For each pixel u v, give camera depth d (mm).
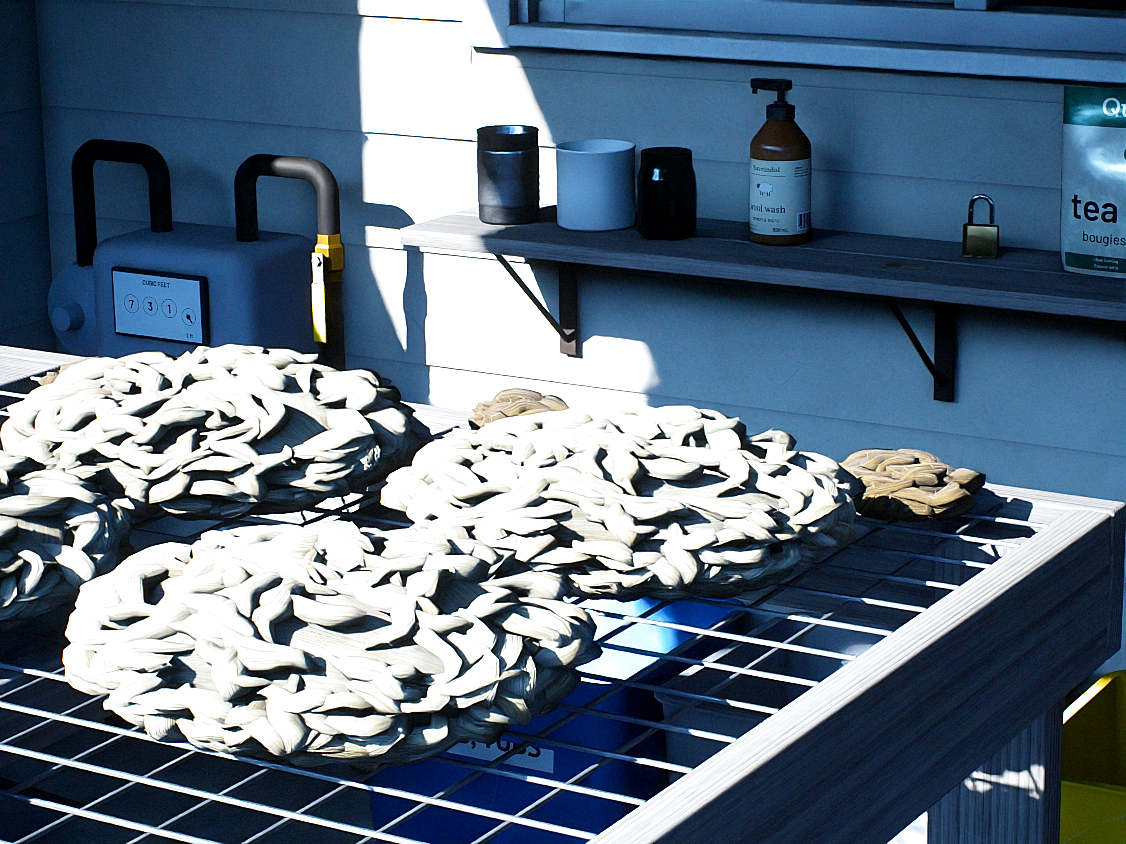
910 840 3021
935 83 3218
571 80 3464
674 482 1748
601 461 1754
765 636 3366
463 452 1812
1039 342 3222
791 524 1725
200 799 3687
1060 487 3249
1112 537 1949
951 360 3268
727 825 1477
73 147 3904
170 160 3820
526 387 3605
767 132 3202
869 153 3275
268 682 1448
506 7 3469
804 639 3421
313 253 3536
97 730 3936
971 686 1752
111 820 1446
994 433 3273
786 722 1561
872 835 1645
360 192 3667
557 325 3504
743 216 3383
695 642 1710
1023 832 1992
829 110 3291
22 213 3905
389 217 3651
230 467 1850
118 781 3752
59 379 2016
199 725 1463
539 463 1753
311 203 3711
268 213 3751
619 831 1417
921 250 3187
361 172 3660
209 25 3736
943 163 3229
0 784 3735
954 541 1968
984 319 3252
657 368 3492
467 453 1812
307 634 1488
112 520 1736
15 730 1678
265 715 1443
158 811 3650
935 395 3289
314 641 1484
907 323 3161
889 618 2052
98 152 3699
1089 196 3018
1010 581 1798
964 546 1965
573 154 3304
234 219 3782
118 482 1905
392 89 3604
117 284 3616
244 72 3720
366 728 1428
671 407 1870
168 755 3840
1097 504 1961
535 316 3570
